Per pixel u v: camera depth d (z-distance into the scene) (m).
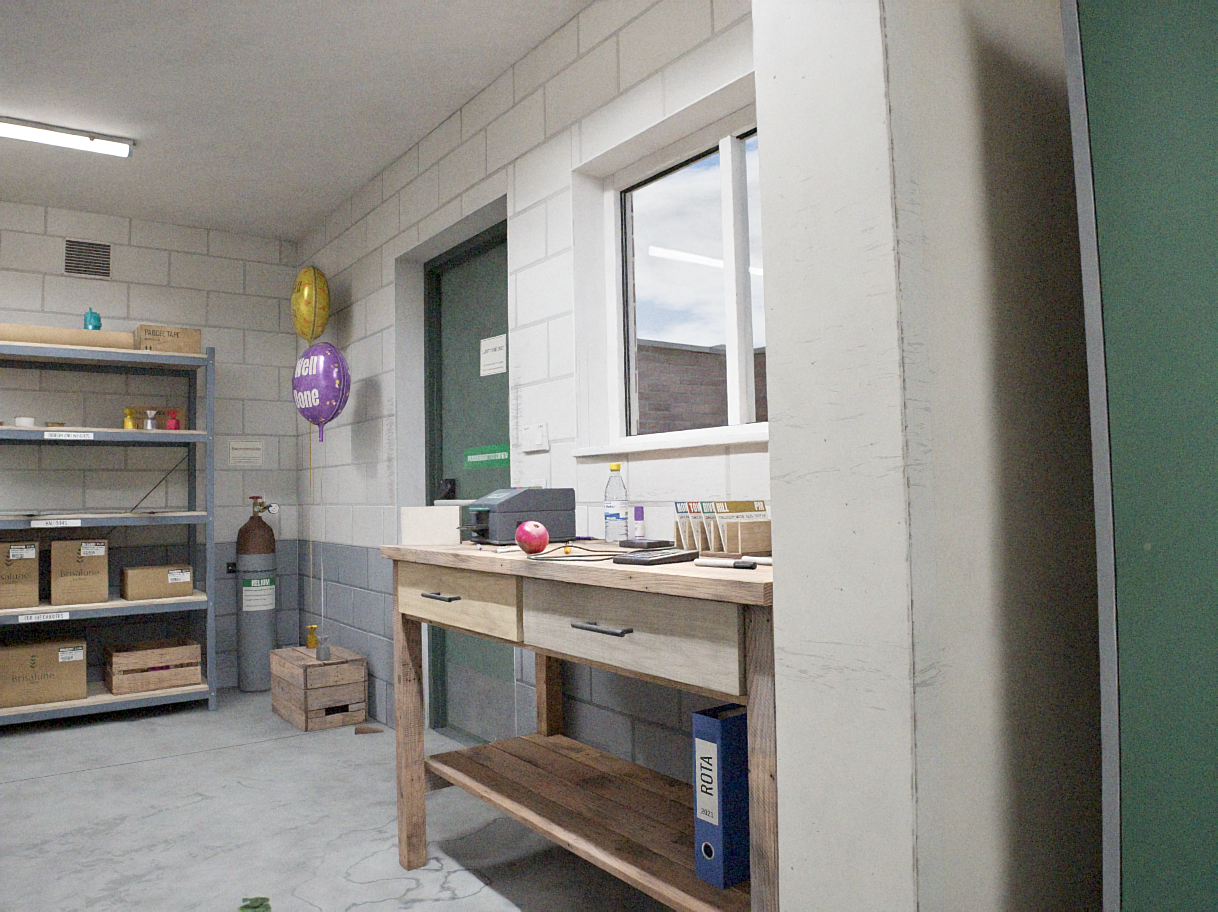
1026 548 1.191
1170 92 0.907
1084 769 1.275
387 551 2.334
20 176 3.769
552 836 1.841
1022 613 1.176
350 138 3.537
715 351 6.935
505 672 3.343
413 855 2.306
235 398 4.708
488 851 2.424
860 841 1.042
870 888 1.028
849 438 1.068
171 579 4.092
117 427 4.337
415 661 2.344
